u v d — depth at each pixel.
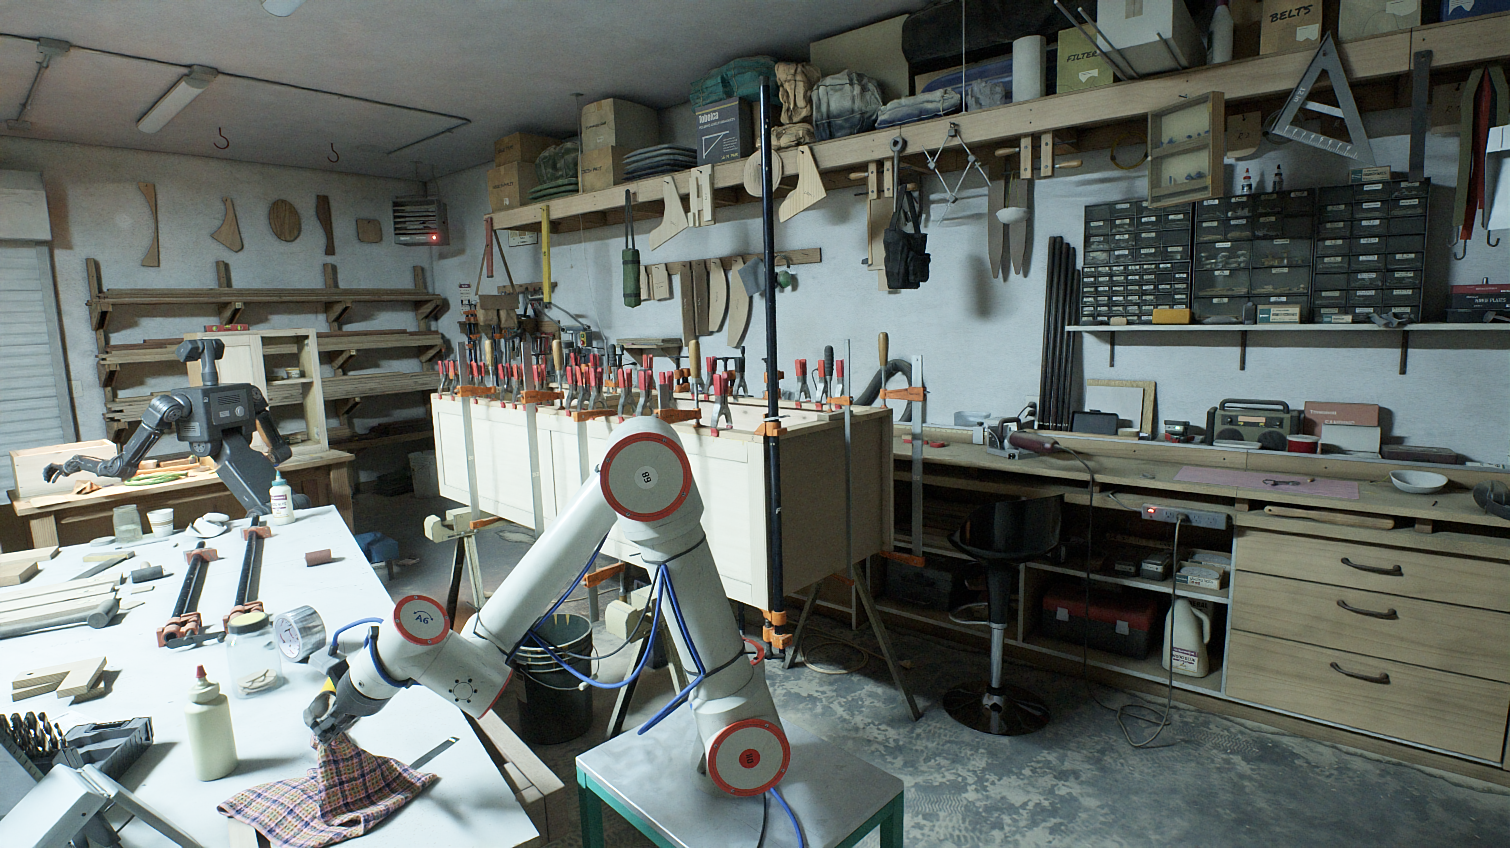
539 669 2.421
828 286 3.971
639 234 4.876
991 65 2.864
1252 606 2.325
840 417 2.038
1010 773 2.238
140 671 1.518
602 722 2.604
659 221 4.740
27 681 1.409
